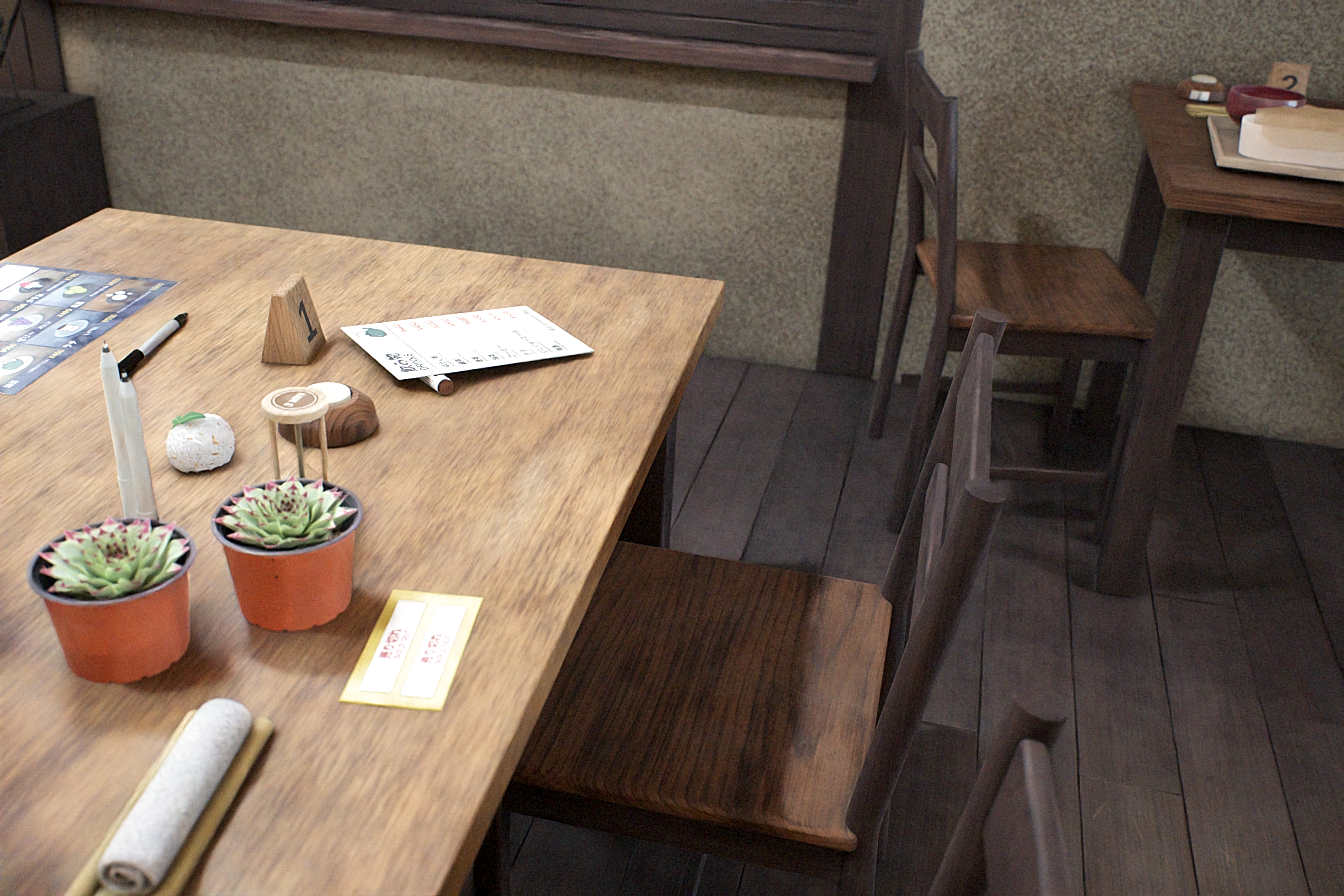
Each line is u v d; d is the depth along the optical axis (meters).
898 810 1.667
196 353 1.258
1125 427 2.161
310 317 1.266
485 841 1.207
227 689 0.816
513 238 2.910
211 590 0.909
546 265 1.525
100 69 2.971
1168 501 2.430
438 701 0.814
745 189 2.728
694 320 1.397
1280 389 2.644
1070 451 2.592
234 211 3.055
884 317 2.781
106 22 2.913
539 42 2.604
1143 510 2.056
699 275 2.841
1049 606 2.099
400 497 1.036
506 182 2.853
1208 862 1.614
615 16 2.616
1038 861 0.638
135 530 0.843
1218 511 2.406
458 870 0.709
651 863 1.565
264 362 1.248
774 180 2.704
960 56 2.504
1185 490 2.472
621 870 1.554
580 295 1.445
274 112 2.913
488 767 0.765
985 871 0.771
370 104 2.848
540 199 2.851
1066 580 2.170
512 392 1.216
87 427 1.113
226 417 1.143
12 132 2.710
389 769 0.759
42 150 2.821
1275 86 2.271
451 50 2.747
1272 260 2.534
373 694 0.817
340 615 0.891
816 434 2.603
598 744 1.180
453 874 0.700
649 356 1.306
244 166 2.994
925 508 1.289
